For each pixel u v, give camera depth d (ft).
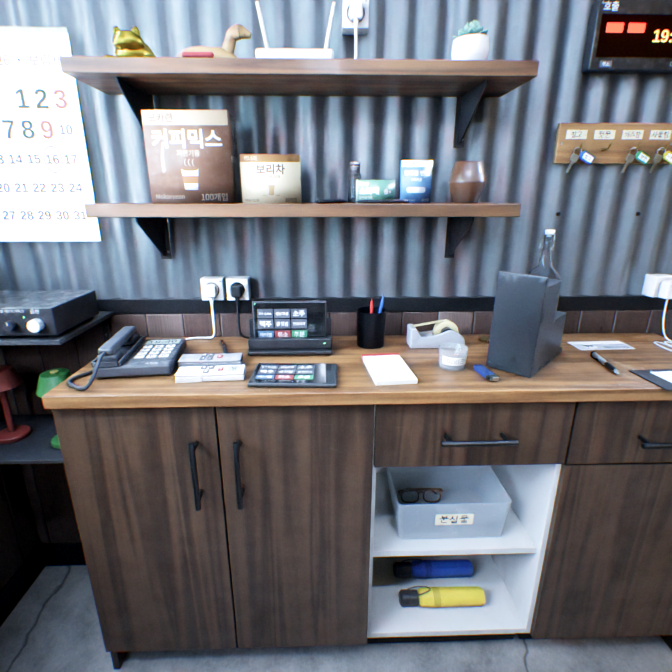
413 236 3.972
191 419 3.060
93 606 4.469
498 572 4.450
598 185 3.903
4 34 3.353
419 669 3.870
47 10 3.362
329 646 4.069
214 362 3.384
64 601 4.524
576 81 3.596
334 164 3.756
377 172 3.796
